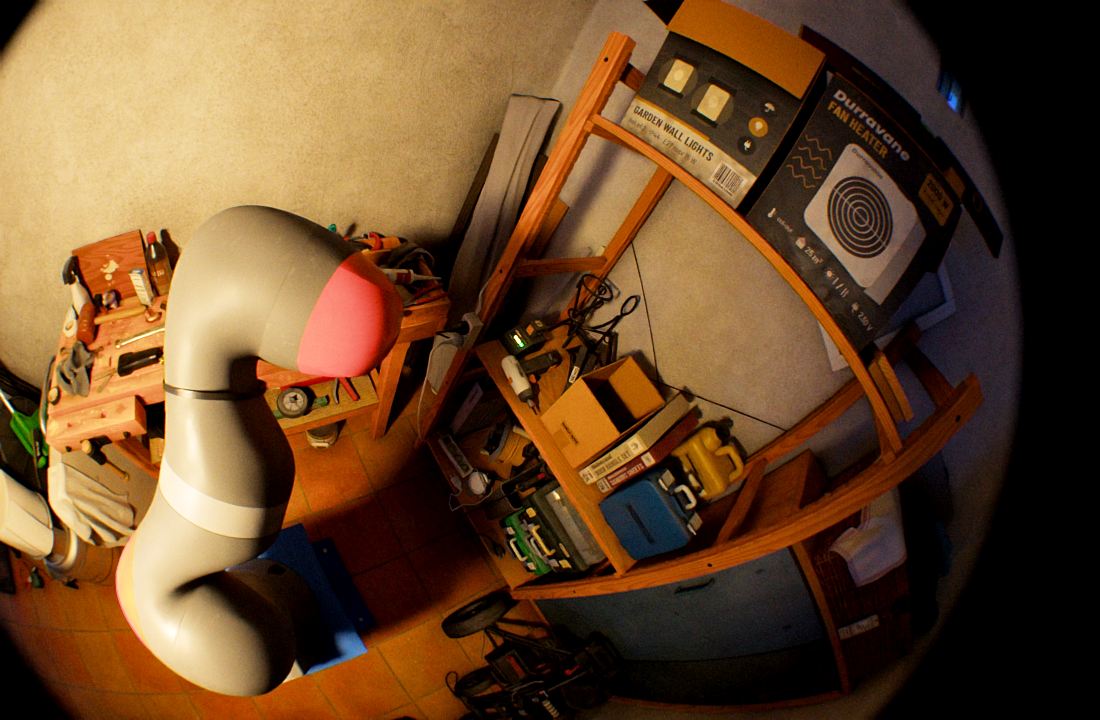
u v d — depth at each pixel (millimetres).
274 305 226
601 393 1018
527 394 917
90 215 522
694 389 963
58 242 467
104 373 536
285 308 230
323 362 261
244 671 177
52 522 351
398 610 1146
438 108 990
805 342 634
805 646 310
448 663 1034
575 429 811
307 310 237
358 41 676
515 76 999
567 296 1350
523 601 1319
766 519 539
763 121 333
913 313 324
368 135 953
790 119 292
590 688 726
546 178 669
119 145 469
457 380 1182
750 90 326
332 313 247
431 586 1264
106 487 602
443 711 860
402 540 1367
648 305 1058
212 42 450
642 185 962
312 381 1259
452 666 1028
